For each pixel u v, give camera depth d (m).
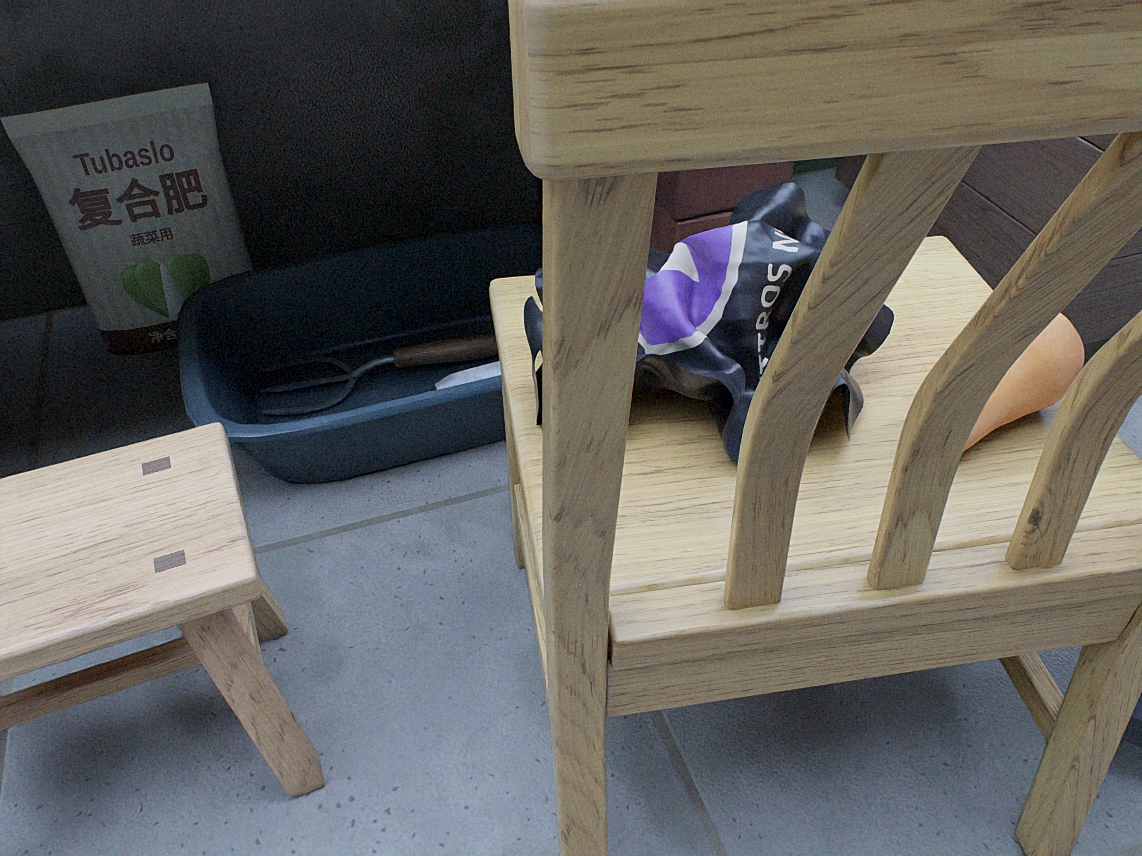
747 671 0.501
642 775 0.718
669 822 0.691
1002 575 0.480
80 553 0.574
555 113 0.215
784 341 0.342
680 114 0.220
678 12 0.204
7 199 1.079
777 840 0.680
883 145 0.236
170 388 1.066
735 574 0.451
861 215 0.271
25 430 1.015
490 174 1.263
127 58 1.027
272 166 1.157
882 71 0.221
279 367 1.068
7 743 0.743
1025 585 0.478
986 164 1.047
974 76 0.226
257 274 1.039
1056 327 0.530
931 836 0.681
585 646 0.451
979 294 0.667
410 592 0.849
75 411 1.038
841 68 0.219
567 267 0.260
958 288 0.673
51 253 1.135
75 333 1.146
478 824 0.691
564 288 0.266
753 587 0.458
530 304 0.539
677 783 0.713
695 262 0.581
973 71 0.225
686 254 0.578
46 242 1.125
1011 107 0.233
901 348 0.621
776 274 0.551
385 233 1.267
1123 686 0.561
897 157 0.250
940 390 0.387
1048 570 0.483
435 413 0.916
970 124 0.235
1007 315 0.340
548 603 0.433
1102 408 0.418
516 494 0.782
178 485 0.617
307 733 0.746
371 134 1.173
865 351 0.575
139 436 1.007
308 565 0.873
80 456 0.984
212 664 0.610
